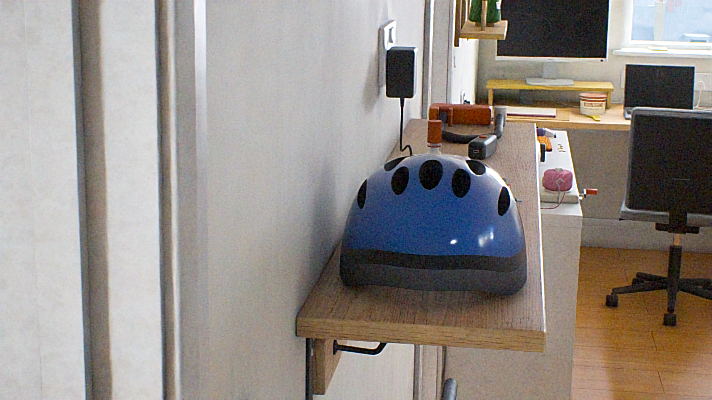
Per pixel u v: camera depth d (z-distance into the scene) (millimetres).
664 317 4937
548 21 5769
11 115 696
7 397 737
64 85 675
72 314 705
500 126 2135
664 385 4315
